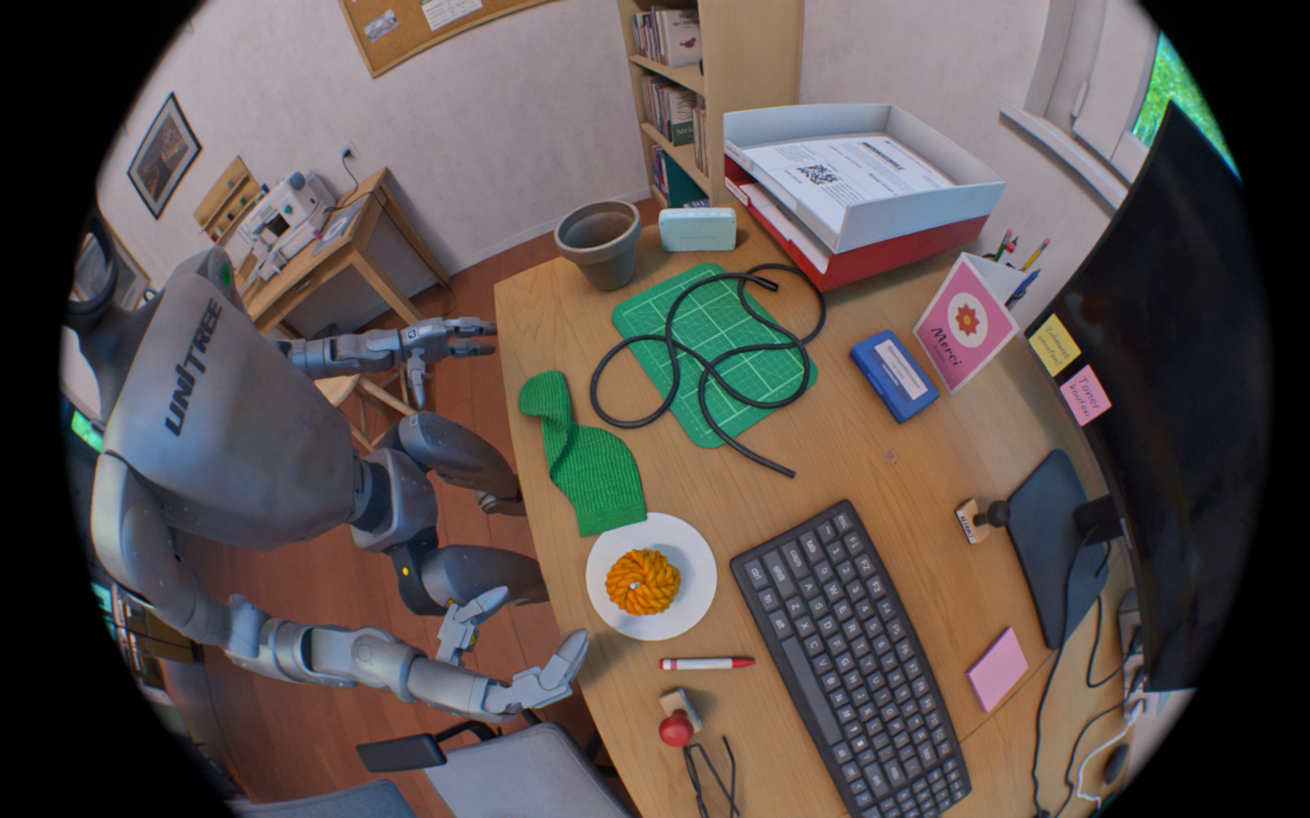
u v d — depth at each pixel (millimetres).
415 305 1669
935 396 359
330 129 808
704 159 1064
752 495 355
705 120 922
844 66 592
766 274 493
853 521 311
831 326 441
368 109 849
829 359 418
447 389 1371
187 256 610
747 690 262
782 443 377
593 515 357
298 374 255
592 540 349
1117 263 131
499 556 483
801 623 272
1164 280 82
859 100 622
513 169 1417
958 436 350
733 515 348
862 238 327
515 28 869
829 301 460
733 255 517
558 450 381
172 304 88
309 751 495
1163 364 100
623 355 451
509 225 1660
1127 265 120
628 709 262
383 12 538
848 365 412
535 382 440
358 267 948
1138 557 119
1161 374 104
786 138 456
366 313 1639
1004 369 380
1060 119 254
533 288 530
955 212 336
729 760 225
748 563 306
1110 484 175
